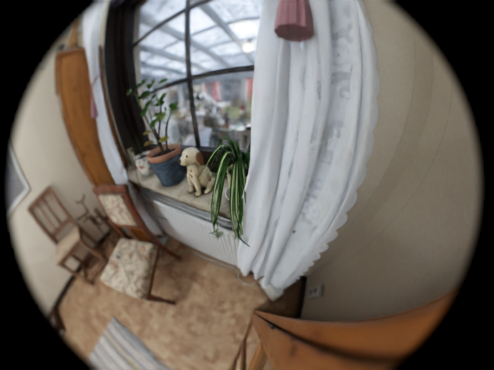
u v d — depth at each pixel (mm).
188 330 510
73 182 605
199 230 639
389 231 235
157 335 417
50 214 337
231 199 345
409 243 144
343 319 237
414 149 160
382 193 275
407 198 187
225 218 579
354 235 412
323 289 494
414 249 122
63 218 485
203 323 572
